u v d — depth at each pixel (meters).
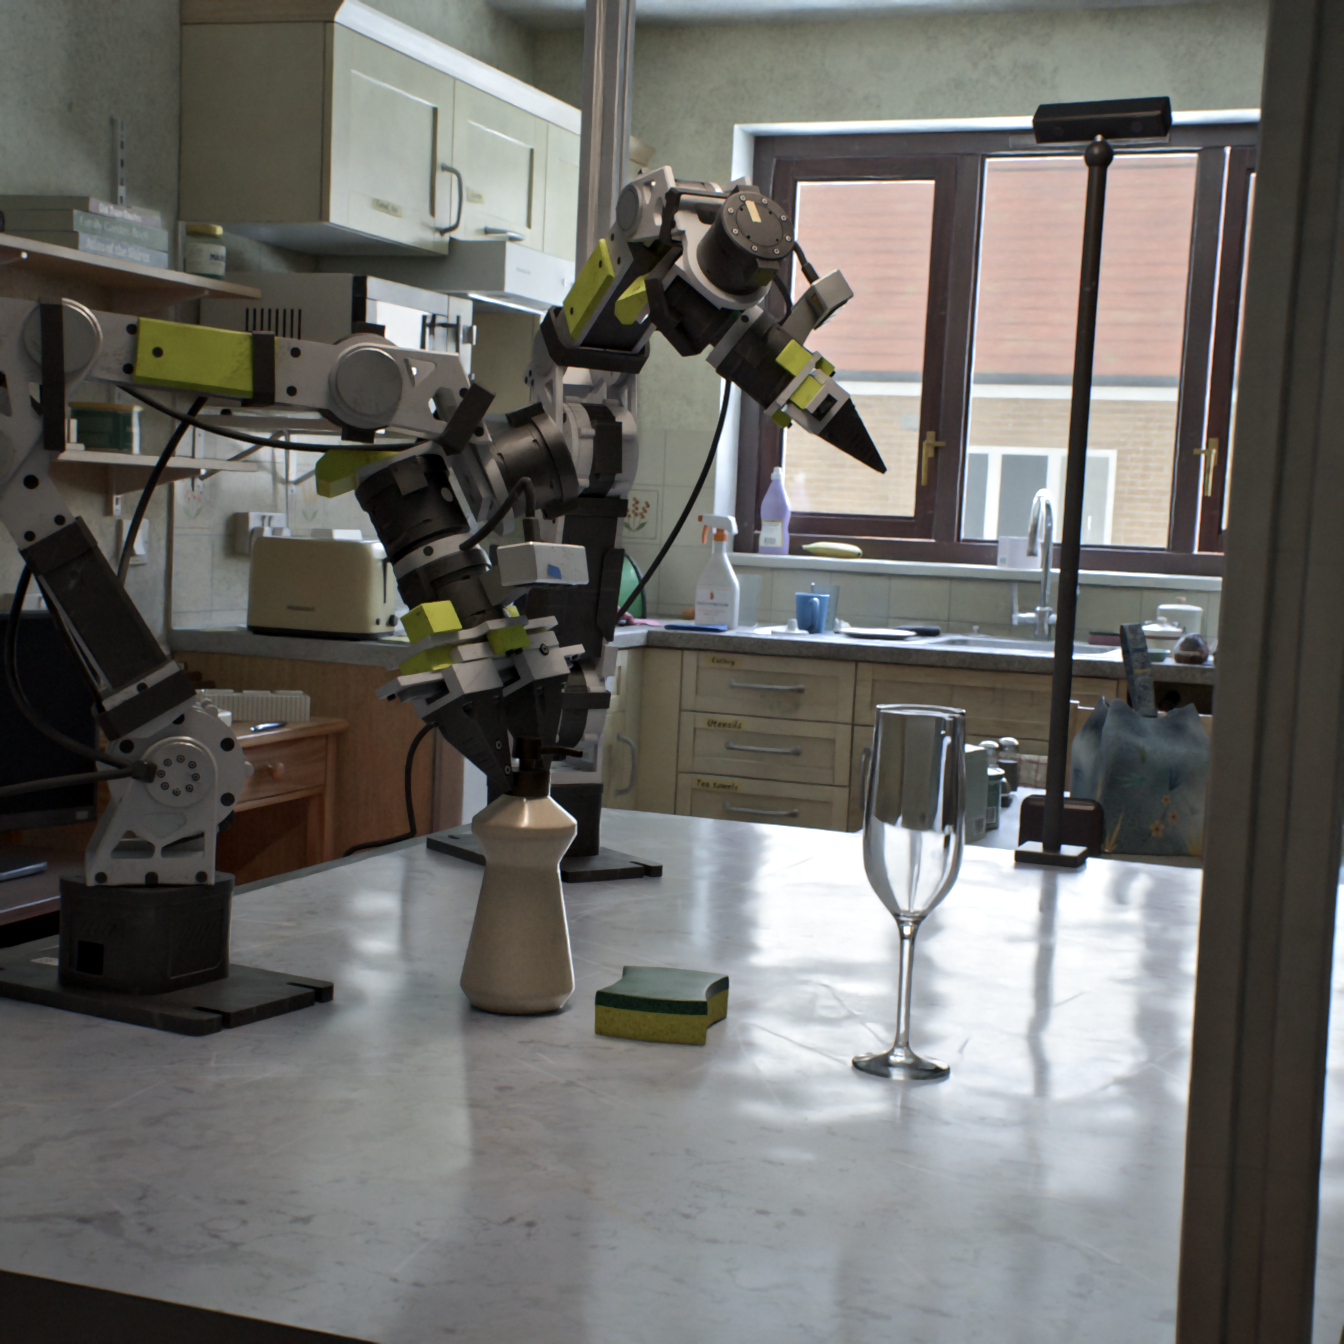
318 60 4.038
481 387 1.380
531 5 5.339
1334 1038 1.427
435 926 1.646
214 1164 1.054
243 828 4.192
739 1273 0.937
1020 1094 1.247
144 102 4.040
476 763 1.369
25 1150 1.066
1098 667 4.613
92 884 1.346
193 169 4.144
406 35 4.249
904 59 5.296
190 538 4.259
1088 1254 0.984
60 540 1.321
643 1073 1.252
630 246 1.735
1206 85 5.057
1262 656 0.708
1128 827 2.832
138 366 1.326
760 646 4.873
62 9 3.802
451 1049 1.286
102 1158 1.058
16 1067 1.212
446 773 4.059
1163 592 5.148
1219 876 0.716
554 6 5.337
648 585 5.600
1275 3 0.695
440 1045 1.294
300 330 4.109
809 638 4.902
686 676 4.955
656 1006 1.323
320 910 1.689
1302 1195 0.713
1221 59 5.043
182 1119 1.126
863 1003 1.455
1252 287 0.702
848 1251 0.971
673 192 1.656
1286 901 0.709
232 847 4.203
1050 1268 0.964
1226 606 0.710
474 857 1.932
